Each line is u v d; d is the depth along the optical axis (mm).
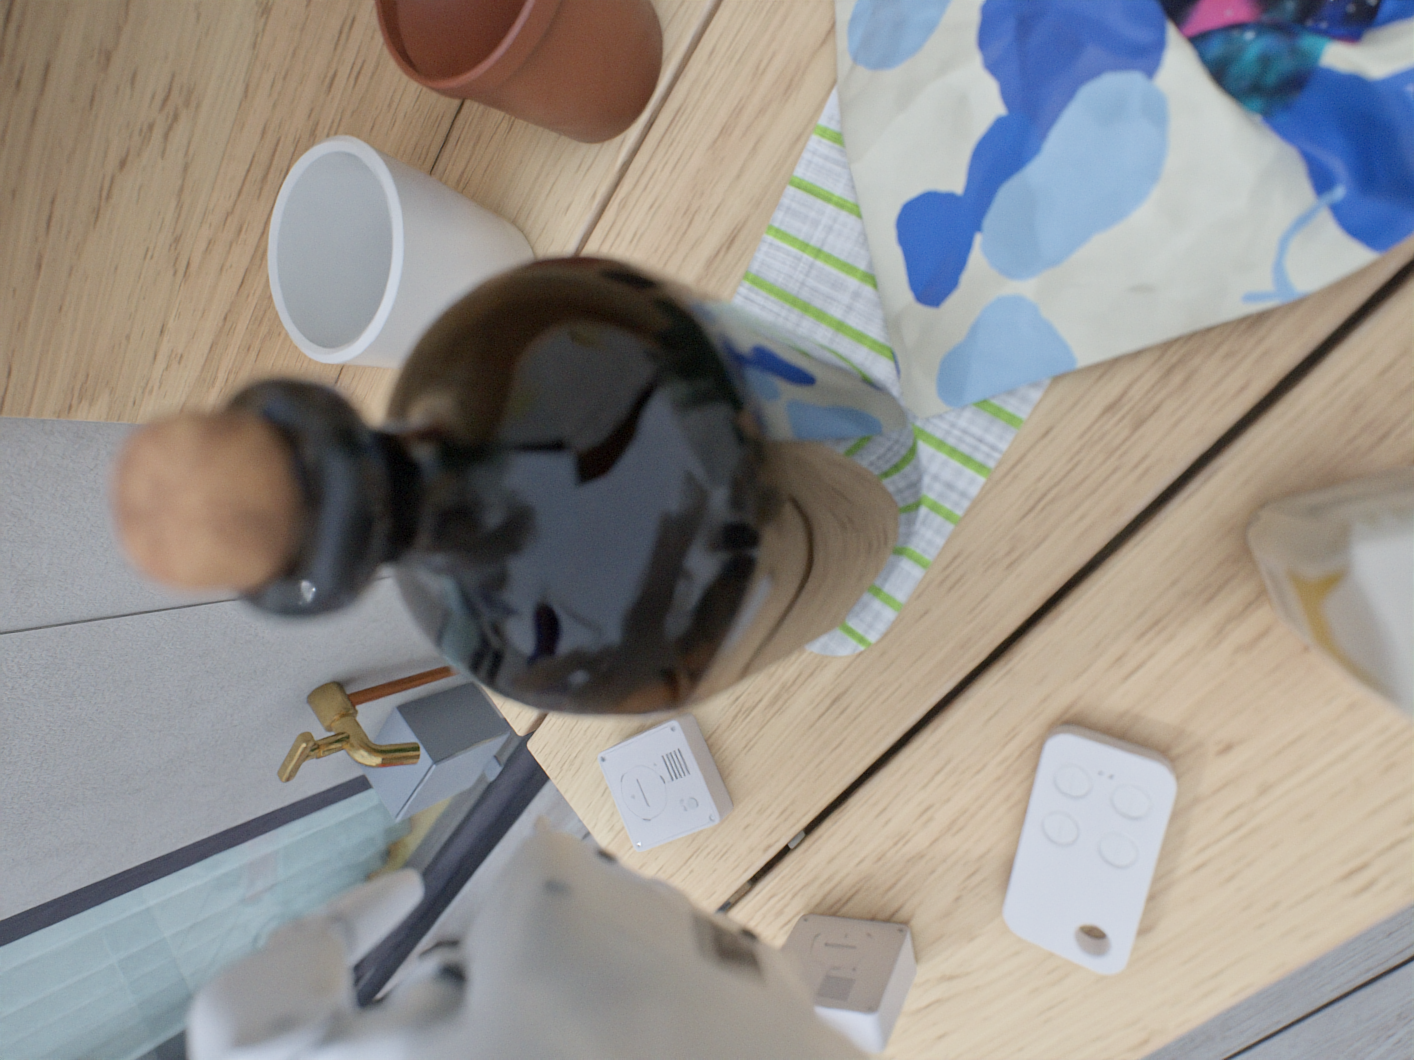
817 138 265
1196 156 182
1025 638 245
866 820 276
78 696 480
